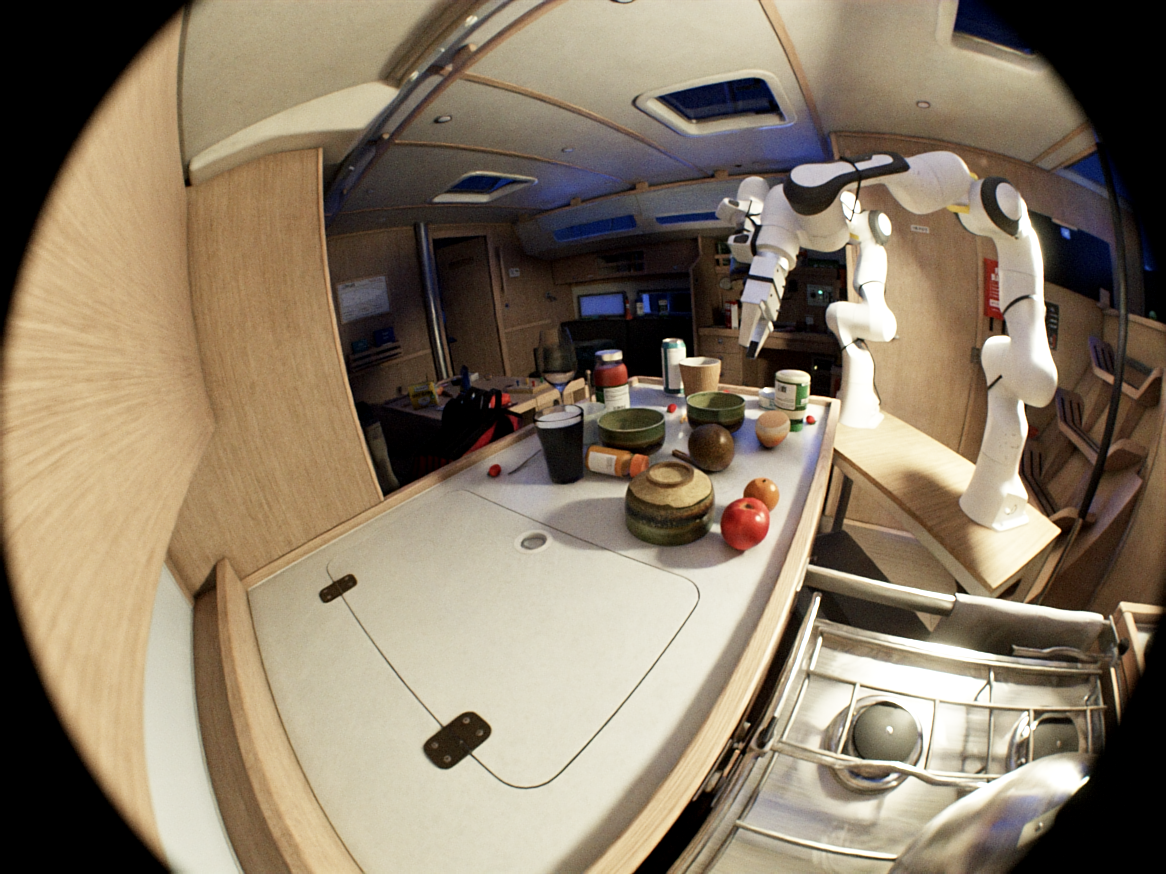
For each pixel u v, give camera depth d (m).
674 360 0.961
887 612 0.886
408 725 0.241
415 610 0.380
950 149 0.686
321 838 0.102
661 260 2.991
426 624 0.360
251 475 0.394
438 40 0.256
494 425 0.812
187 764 0.082
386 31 0.193
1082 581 0.360
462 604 0.390
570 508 0.560
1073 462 0.542
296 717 0.221
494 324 3.354
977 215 0.316
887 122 0.766
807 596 1.172
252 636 0.295
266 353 0.389
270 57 0.118
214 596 0.319
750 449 0.669
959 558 0.444
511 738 0.237
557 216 2.910
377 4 0.135
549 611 0.375
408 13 0.176
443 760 0.212
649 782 0.194
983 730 0.131
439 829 0.153
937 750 0.148
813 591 1.160
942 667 0.225
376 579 0.431
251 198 0.296
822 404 0.832
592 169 1.880
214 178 0.231
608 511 0.542
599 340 3.503
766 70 0.684
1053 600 0.470
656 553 0.444
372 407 2.549
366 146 0.960
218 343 0.323
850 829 0.127
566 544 0.481
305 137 0.300
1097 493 0.358
